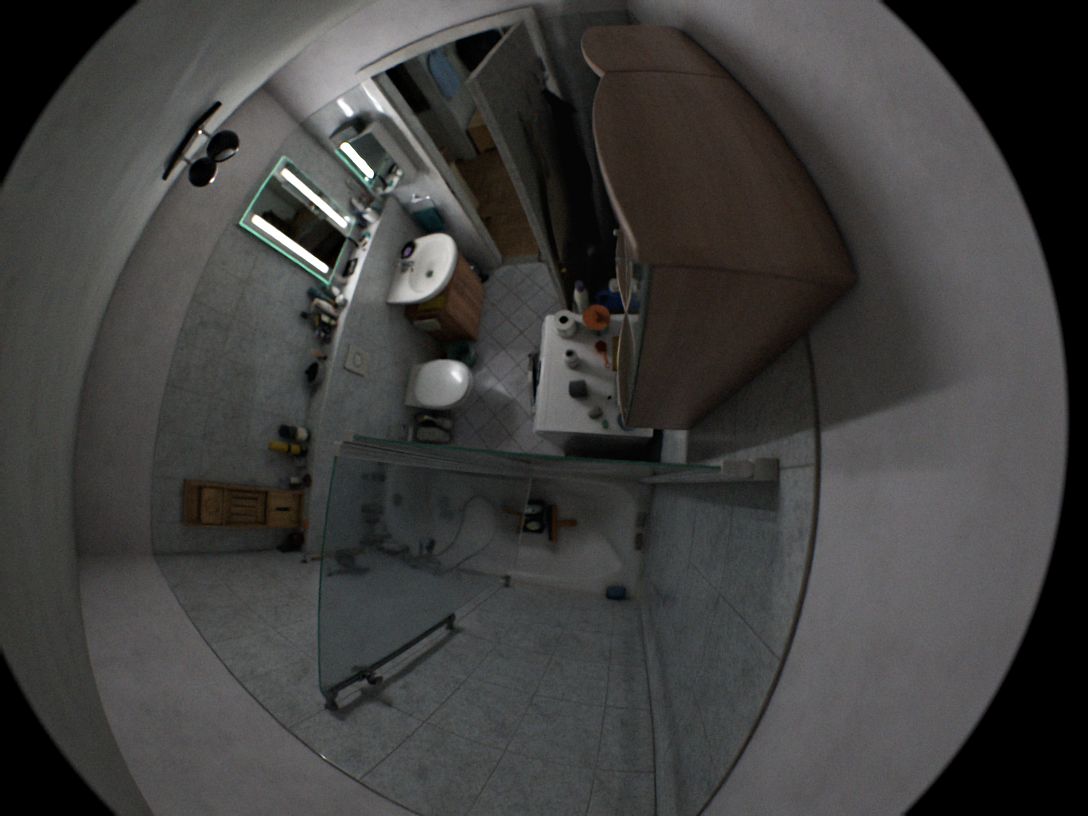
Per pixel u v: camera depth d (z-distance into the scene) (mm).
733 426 473
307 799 195
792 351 269
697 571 569
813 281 165
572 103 1121
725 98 196
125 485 653
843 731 59
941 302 56
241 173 951
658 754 382
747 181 177
